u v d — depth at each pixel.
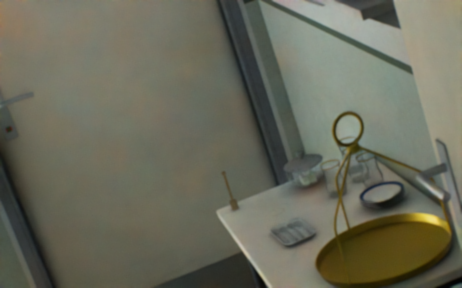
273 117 3.829
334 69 3.090
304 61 3.402
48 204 3.807
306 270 2.464
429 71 1.932
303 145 3.884
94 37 3.703
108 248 3.896
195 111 3.847
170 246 3.948
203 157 3.895
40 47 3.669
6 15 3.619
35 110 3.717
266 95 3.803
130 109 3.791
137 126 3.812
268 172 3.965
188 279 3.994
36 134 3.738
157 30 3.746
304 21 3.218
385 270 2.341
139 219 3.896
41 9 3.640
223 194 3.946
